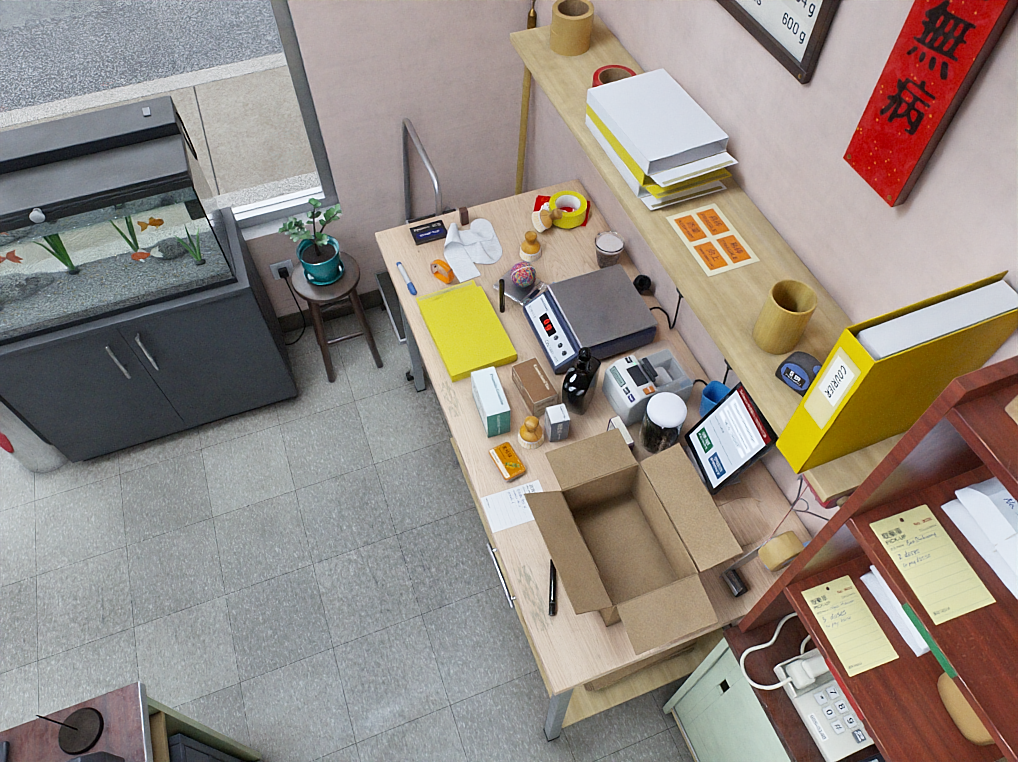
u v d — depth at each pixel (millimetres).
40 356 2282
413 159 2698
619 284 2047
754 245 1474
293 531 2651
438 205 2341
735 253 1460
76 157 2056
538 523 1546
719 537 1554
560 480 1658
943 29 978
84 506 2715
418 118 2568
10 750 1397
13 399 2381
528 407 1914
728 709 1767
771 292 1252
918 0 1001
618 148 1572
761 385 1284
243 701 2330
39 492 2748
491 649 2412
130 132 2063
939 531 1044
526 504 1779
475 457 1854
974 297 1000
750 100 1453
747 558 1632
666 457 1667
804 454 1147
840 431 1095
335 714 2306
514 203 2374
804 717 1441
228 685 2357
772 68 1363
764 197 1506
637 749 2242
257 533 2648
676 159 1523
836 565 1323
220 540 2635
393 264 2228
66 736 1397
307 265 2557
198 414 2771
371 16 2227
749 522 1748
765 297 1397
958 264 1101
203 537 2642
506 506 1777
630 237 2191
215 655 2410
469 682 2355
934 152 1081
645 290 2160
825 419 1066
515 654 2403
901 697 1201
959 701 1141
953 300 997
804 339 1340
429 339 2066
